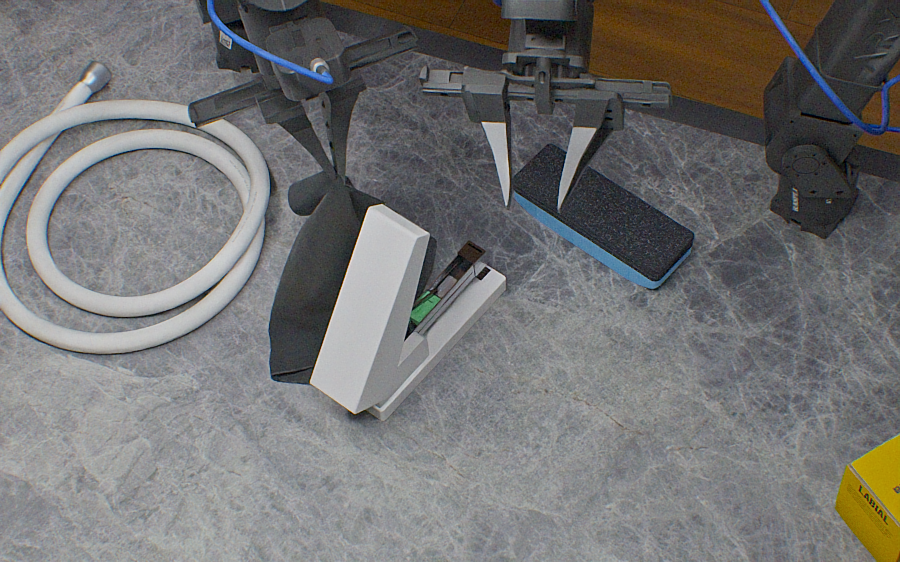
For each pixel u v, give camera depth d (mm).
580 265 1419
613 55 2519
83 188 1491
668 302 1394
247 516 1308
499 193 1464
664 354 1368
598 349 1373
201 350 1393
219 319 1409
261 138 1512
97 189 1490
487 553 1280
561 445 1327
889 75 2470
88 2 1614
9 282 1440
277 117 1232
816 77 1090
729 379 1352
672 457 1316
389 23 1583
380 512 1304
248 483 1324
